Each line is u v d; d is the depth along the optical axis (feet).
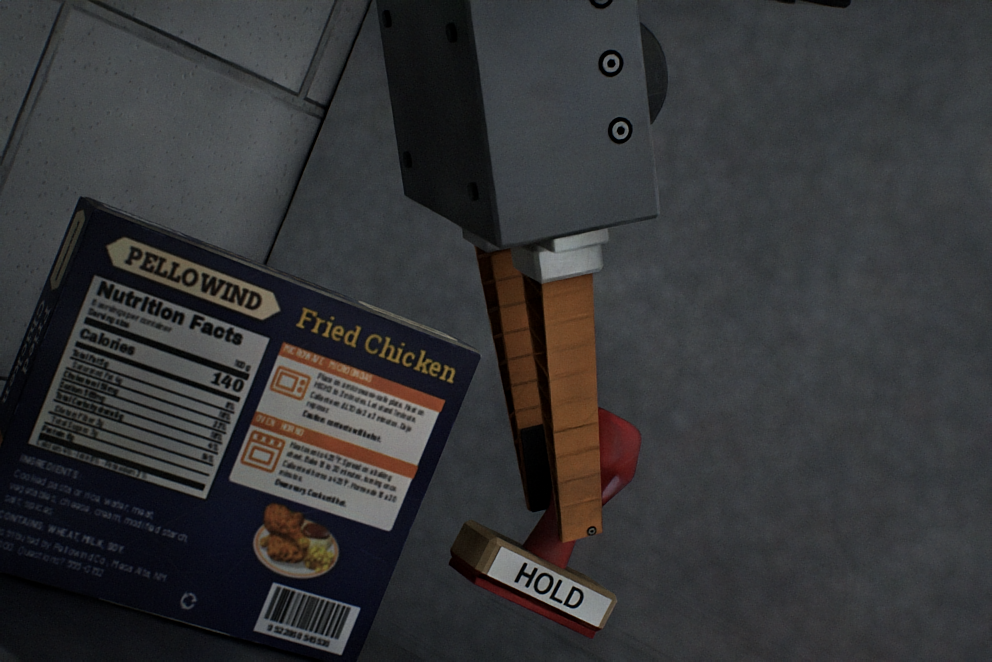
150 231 2.548
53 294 2.550
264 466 2.687
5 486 2.544
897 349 2.978
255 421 2.667
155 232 2.552
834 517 2.987
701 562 3.088
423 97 1.985
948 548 2.890
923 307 2.967
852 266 3.036
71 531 2.594
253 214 3.555
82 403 2.561
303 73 3.524
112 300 2.548
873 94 3.063
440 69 1.895
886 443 2.964
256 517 2.700
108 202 3.213
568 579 2.086
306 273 3.577
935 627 2.881
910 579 2.912
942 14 3.026
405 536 2.807
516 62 1.788
